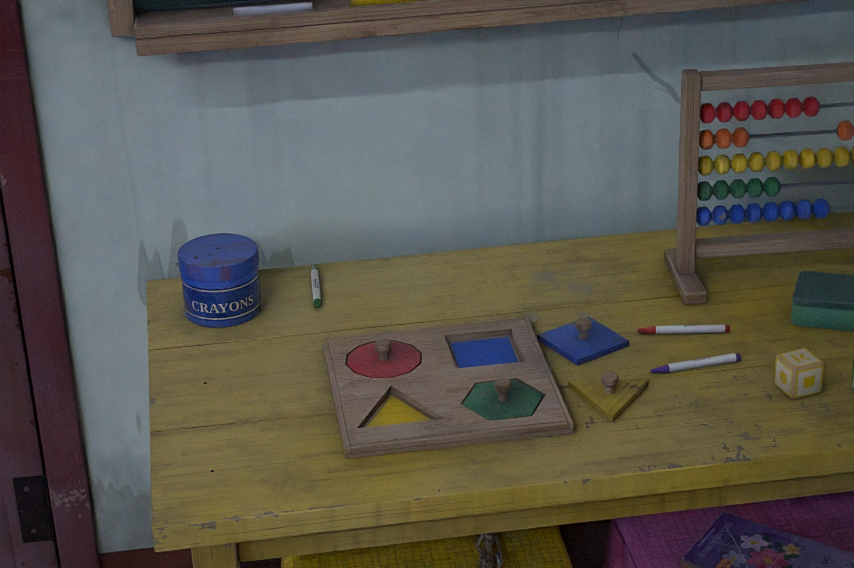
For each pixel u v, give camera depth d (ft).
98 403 6.716
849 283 5.964
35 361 6.562
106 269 6.475
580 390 5.567
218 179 6.384
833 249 6.432
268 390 5.680
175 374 5.792
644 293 6.180
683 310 6.060
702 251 6.170
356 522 5.117
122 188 6.344
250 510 5.083
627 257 6.433
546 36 6.327
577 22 6.321
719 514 6.352
